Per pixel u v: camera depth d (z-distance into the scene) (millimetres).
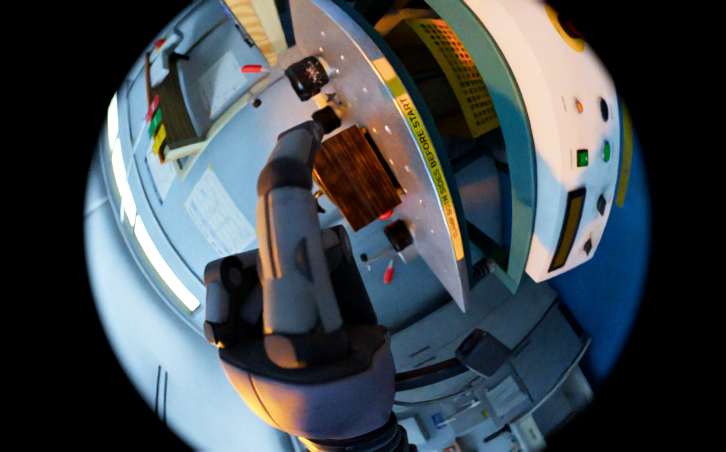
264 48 184
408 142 154
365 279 1018
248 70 199
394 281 1086
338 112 347
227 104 404
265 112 523
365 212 280
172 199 484
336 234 76
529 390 250
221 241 692
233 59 283
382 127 187
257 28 91
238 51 266
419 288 1188
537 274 193
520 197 175
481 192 962
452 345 897
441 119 488
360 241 898
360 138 247
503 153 441
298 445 479
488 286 1066
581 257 123
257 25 81
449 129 377
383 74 107
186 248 625
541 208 147
